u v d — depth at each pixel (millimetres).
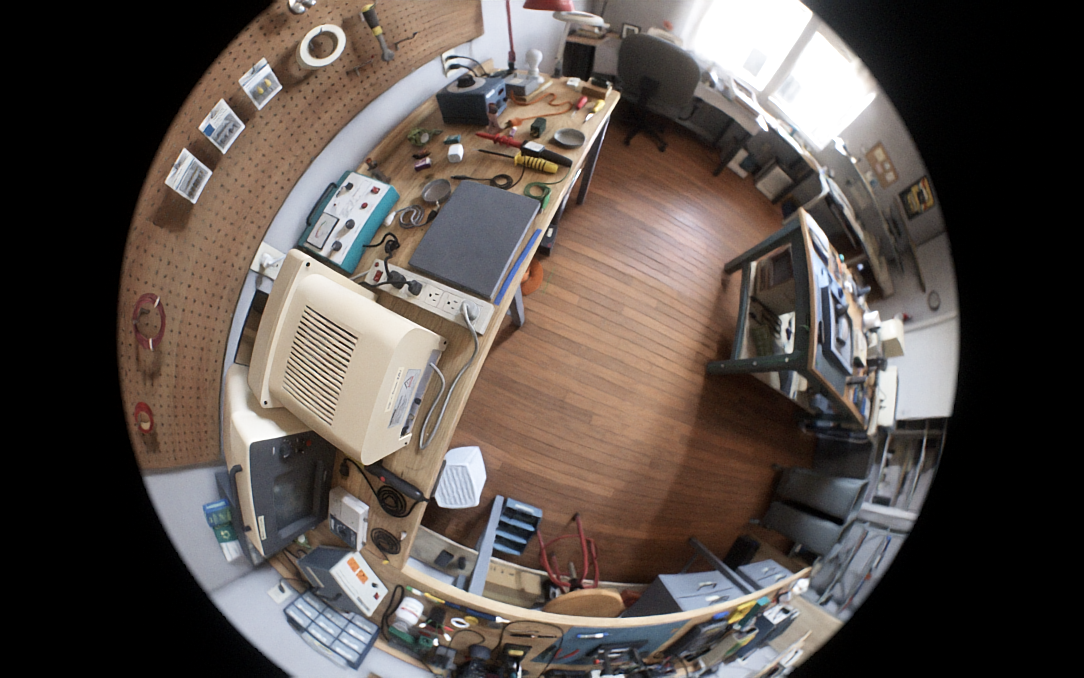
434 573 842
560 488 1130
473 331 396
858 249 905
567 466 1152
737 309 1320
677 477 1143
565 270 1315
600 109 584
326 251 411
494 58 623
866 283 1088
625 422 1195
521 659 283
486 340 462
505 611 355
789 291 836
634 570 1024
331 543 352
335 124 306
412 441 425
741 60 579
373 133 450
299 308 244
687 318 1295
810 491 680
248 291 294
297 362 238
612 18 788
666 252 1359
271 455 203
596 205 1395
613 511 1109
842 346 479
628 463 1158
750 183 1560
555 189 522
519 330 1258
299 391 235
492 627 320
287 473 249
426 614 328
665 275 1333
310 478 319
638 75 903
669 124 1623
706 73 724
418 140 509
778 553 651
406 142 552
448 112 512
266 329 222
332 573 229
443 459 489
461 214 481
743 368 931
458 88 445
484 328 453
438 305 437
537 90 582
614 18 782
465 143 548
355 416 254
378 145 488
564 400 1207
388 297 471
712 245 1389
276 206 280
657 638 303
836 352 454
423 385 419
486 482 1125
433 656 264
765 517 956
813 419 967
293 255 242
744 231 1436
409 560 851
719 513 1090
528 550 1055
